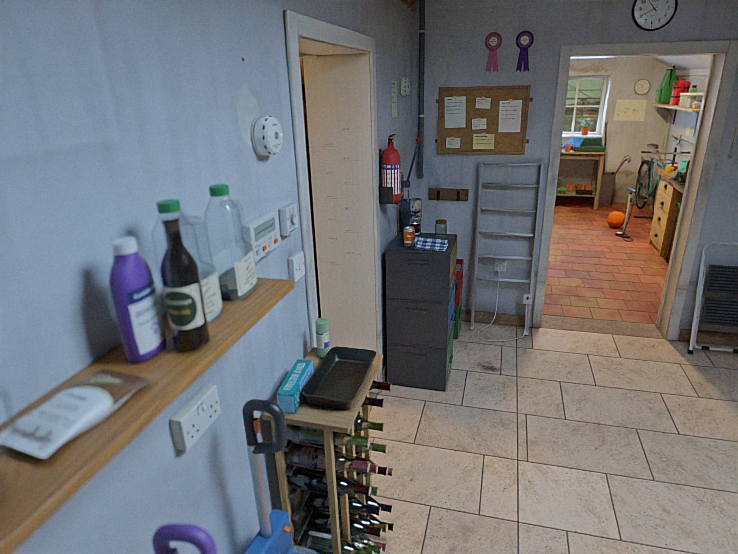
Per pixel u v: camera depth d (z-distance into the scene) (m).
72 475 0.599
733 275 3.263
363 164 2.568
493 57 3.233
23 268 0.721
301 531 1.708
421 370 3.068
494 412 2.873
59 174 0.768
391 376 3.144
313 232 2.883
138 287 0.812
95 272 0.852
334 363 1.745
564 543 2.035
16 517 0.539
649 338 3.642
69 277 0.800
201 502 1.232
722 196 3.187
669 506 2.194
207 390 1.179
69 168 0.785
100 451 0.639
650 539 2.037
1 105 0.671
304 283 1.792
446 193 3.641
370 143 2.517
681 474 2.372
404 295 2.914
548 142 3.348
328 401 1.485
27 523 0.534
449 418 2.833
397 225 3.275
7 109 0.679
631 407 2.878
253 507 1.515
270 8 1.390
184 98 1.052
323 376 1.655
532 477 2.388
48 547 0.796
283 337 1.646
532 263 3.570
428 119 3.501
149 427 1.021
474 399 2.998
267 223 1.404
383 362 3.194
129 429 0.683
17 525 0.528
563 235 6.150
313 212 2.869
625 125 7.286
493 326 3.893
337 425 1.429
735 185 3.144
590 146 7.310
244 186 1.323
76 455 0.632
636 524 2.110
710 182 3.161
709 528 2.076
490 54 3.233
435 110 3.466
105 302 0.880
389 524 2.023
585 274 4.889
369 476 2.006
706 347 3.396
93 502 0.884
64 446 0.649
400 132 3.177
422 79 3.368
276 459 1.546
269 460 1.606
